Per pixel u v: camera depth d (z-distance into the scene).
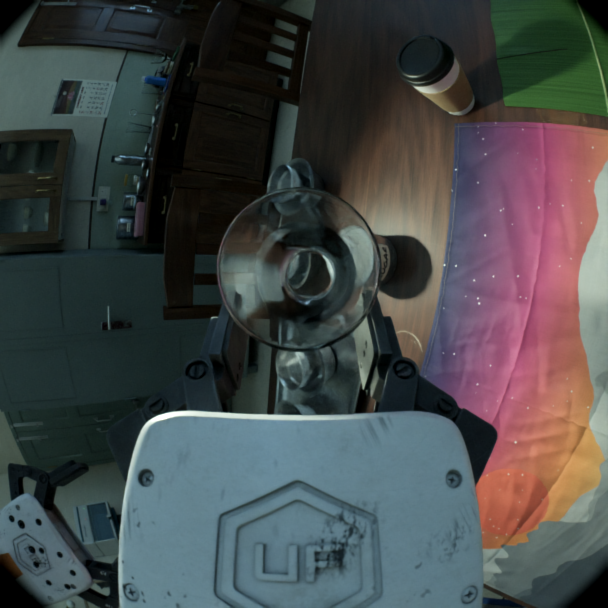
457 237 0.298
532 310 0.234
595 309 0.178
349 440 0.069
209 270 1.720
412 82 0.216
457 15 0.221
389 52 0.324
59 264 1.114
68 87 1.091
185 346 1.724
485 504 0.256
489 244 0.268
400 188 0.352
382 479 0.060
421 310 0.343
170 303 0.731
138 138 1.587
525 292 0.239
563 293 0.206
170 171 1.450
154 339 1.577
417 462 0.063
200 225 1.666
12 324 0.964
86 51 1.047
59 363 1.191
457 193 0.291
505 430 0.252
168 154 1.415
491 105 0.234
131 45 1.226
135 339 1.496
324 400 0.485
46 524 0.112
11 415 1.241
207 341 0.121
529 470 0.220
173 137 1.390
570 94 0.154
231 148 1.648
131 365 1.504
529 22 0.151
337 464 0.064
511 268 0.251
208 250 0.758
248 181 1.792
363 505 0.056
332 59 0.415
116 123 1.441
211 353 0.106
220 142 1.589
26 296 1.008
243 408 2.446
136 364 1.525
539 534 0.185
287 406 0.519
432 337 0.330
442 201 0.308
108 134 1.433
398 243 0.363
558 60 0.147
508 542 0.215
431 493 0.057
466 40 0.228
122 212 1.678
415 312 0.350
